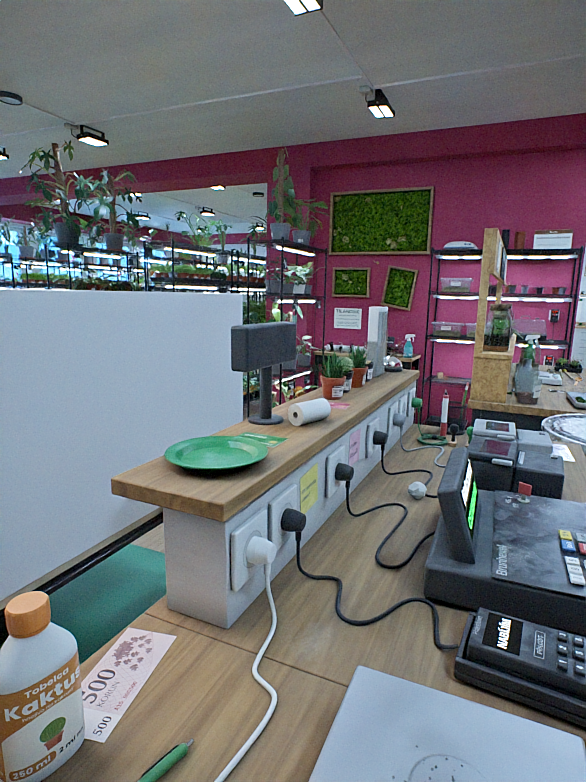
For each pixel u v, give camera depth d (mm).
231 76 3339
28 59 3172
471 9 2511
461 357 4681
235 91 3586
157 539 2645
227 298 1631
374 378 1459
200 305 1492
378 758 387
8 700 394
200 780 429
